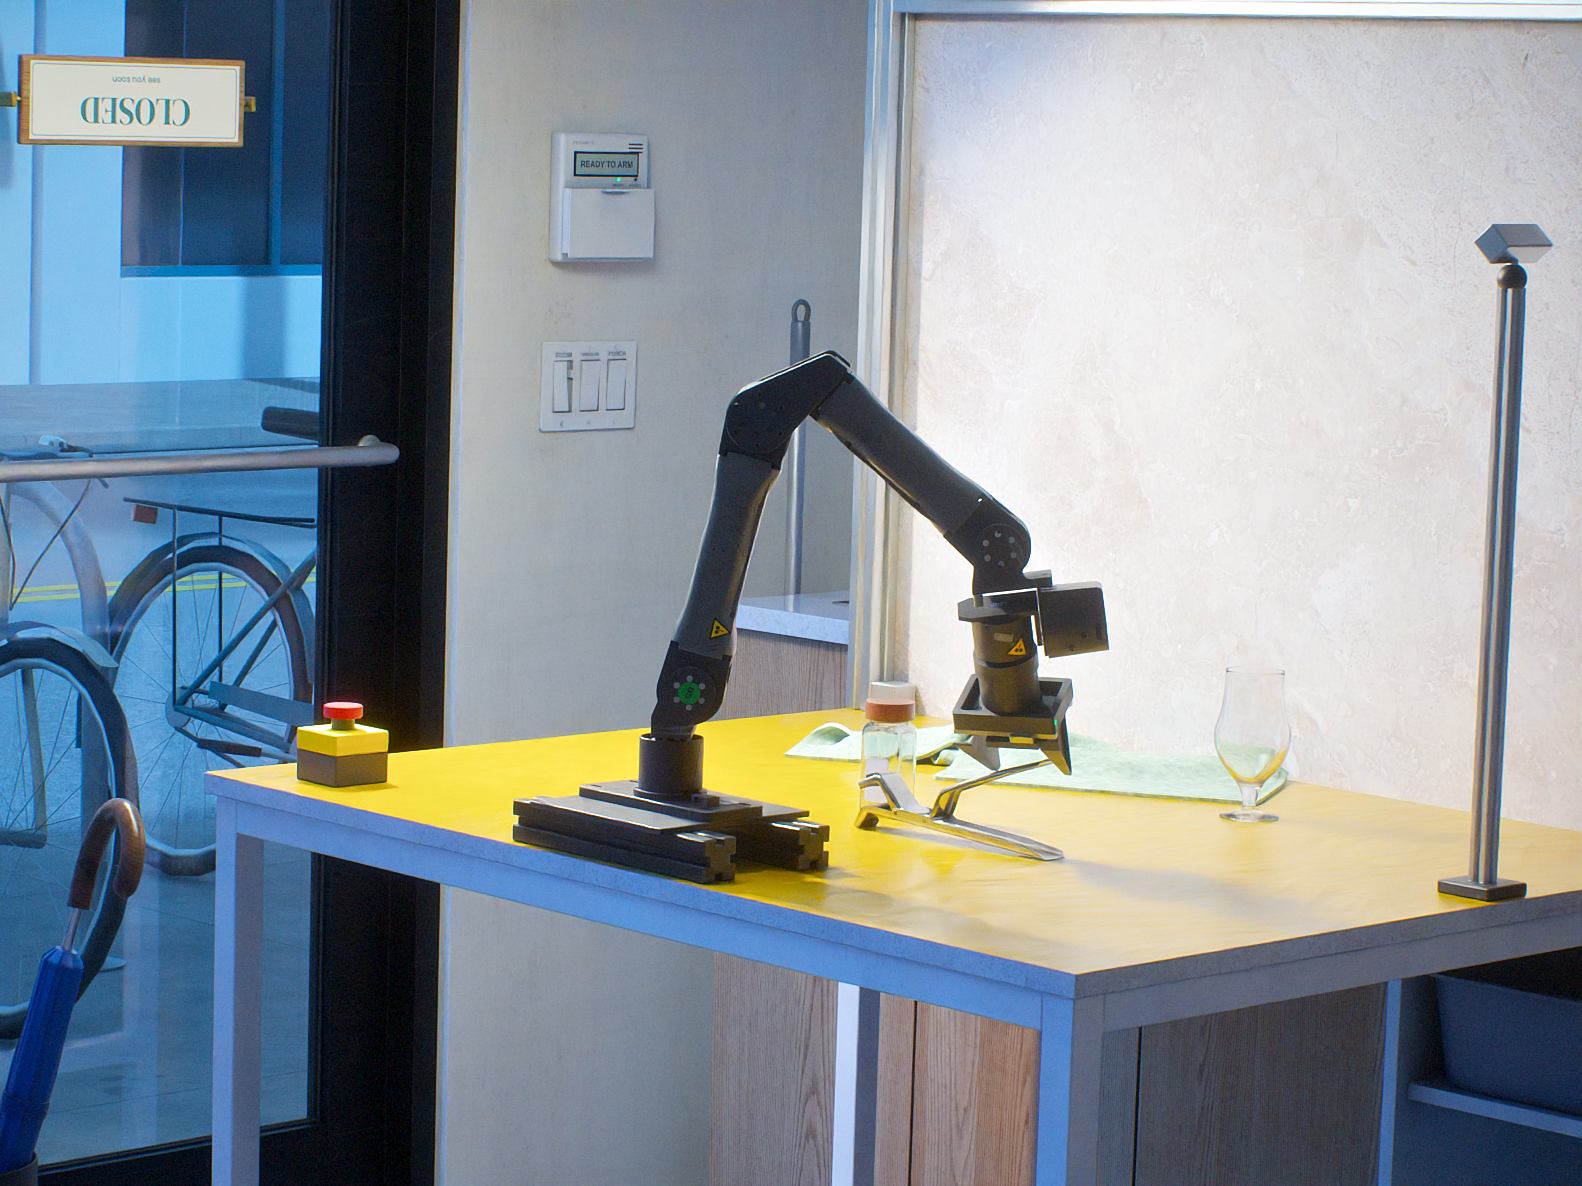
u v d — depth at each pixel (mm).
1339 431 4553
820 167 5794
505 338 5433
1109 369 4793
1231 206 4647
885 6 4966
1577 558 4332
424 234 5365
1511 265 3907
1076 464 4838
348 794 4349
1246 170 4628
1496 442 3928
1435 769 4482
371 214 5357
